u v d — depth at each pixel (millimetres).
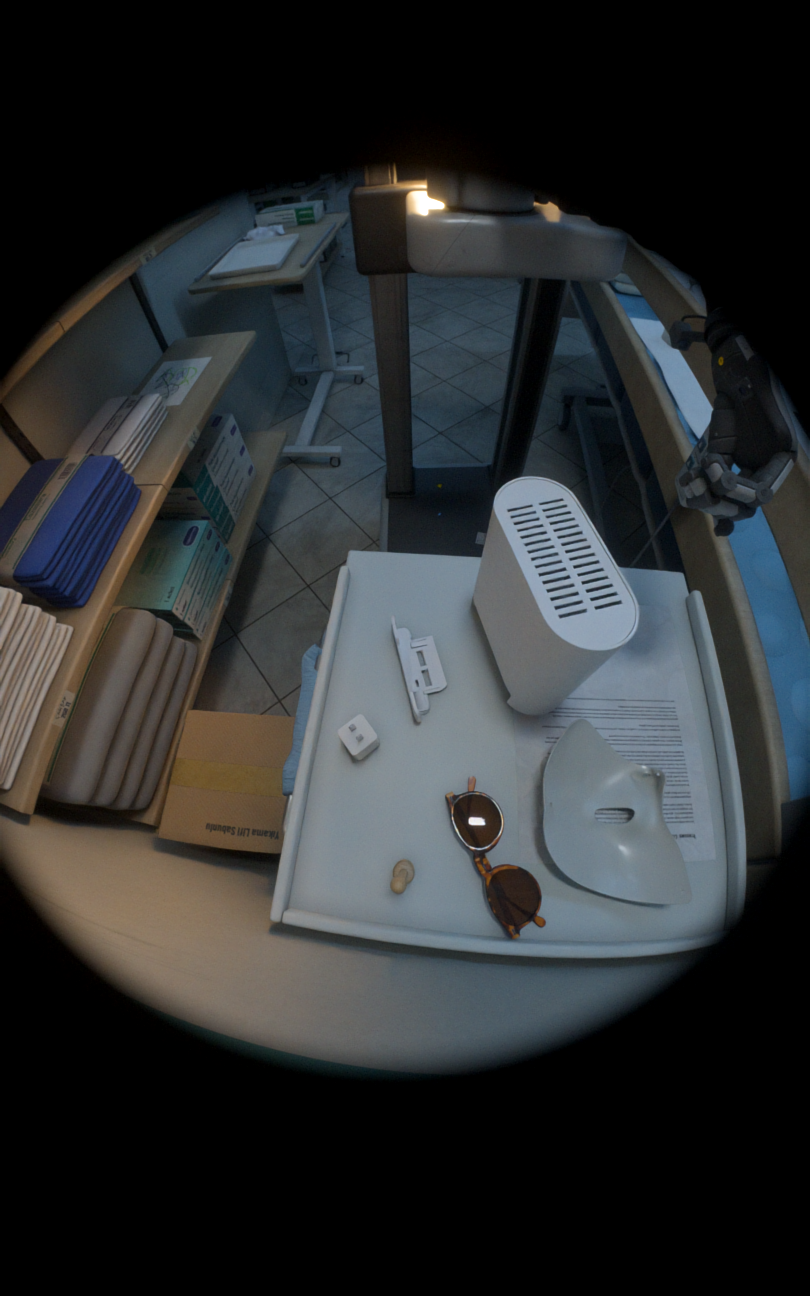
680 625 471
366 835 391
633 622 280
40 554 608
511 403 1018
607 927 335
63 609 694
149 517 799
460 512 1274
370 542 1575
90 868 419
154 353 1105
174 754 942
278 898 349
